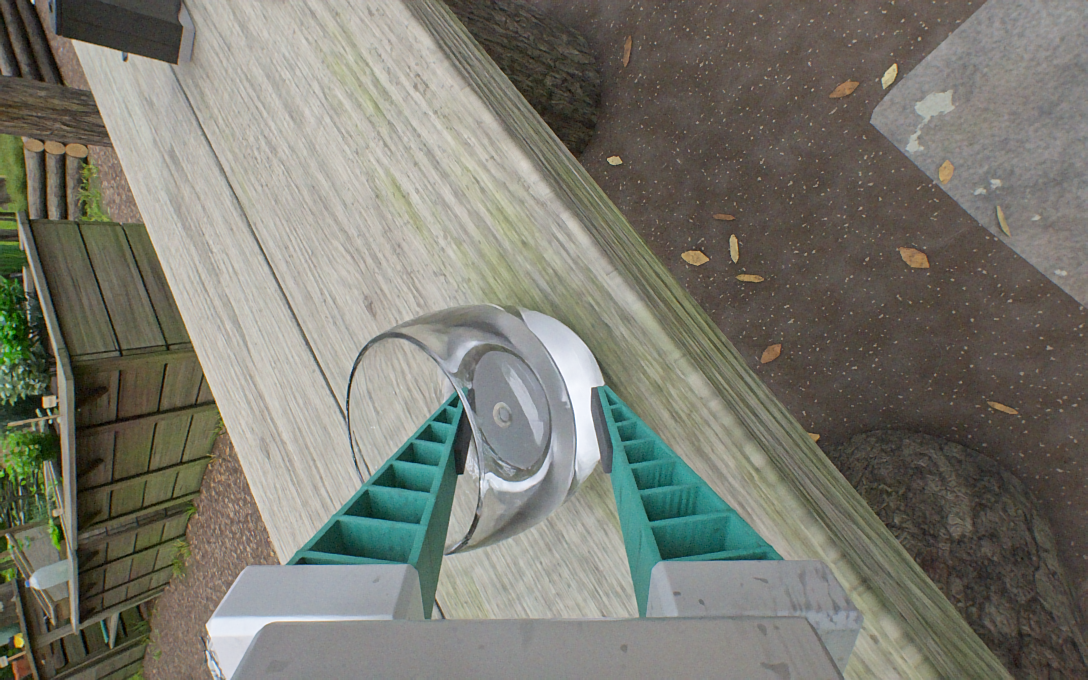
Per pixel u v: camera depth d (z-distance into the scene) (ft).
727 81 2.357
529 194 0.605
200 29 1.204
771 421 0.528
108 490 7.969
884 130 1.994
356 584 0.242
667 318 0.543
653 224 2.709
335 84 0.850
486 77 0.715
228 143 1.192
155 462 8.192
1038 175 1.732
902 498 1.530
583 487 0.615
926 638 0.429
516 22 2.300
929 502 1.508
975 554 1.277
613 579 0.605
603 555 0.610
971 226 1.868
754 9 2.239
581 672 0.171
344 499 1.058
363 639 0.183
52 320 5.656
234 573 9.128
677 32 2.477
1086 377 1.730
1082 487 1.775
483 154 0.646
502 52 2.198
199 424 7.995
